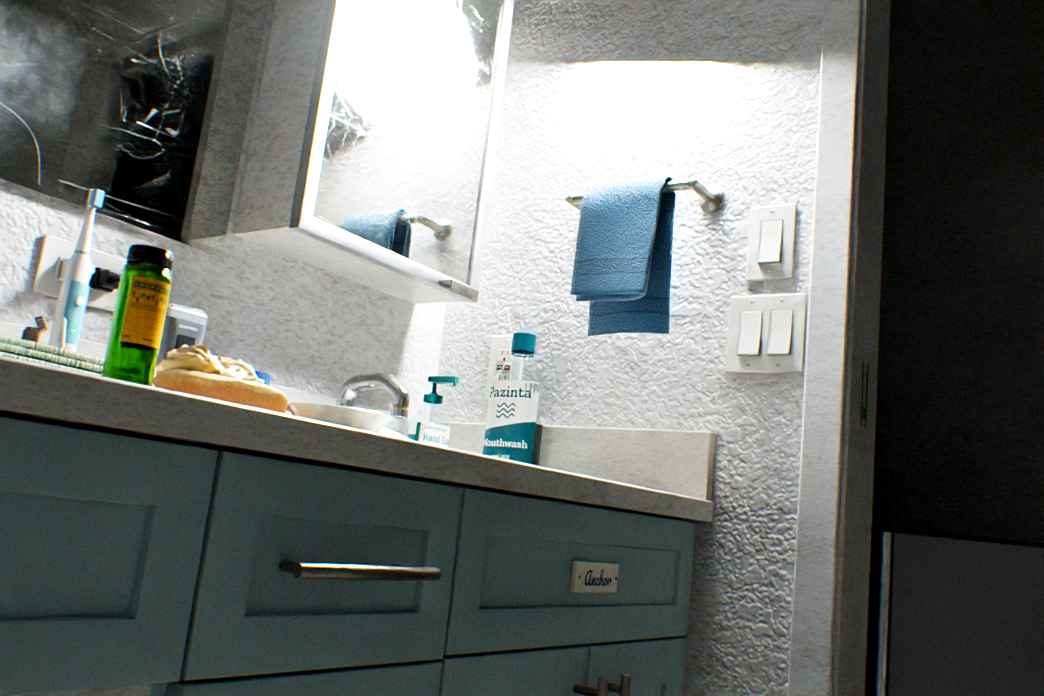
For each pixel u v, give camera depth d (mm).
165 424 615
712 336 1417
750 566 1307
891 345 2834
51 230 1116
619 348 1504
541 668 1015
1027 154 2736
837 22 1402
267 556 718
